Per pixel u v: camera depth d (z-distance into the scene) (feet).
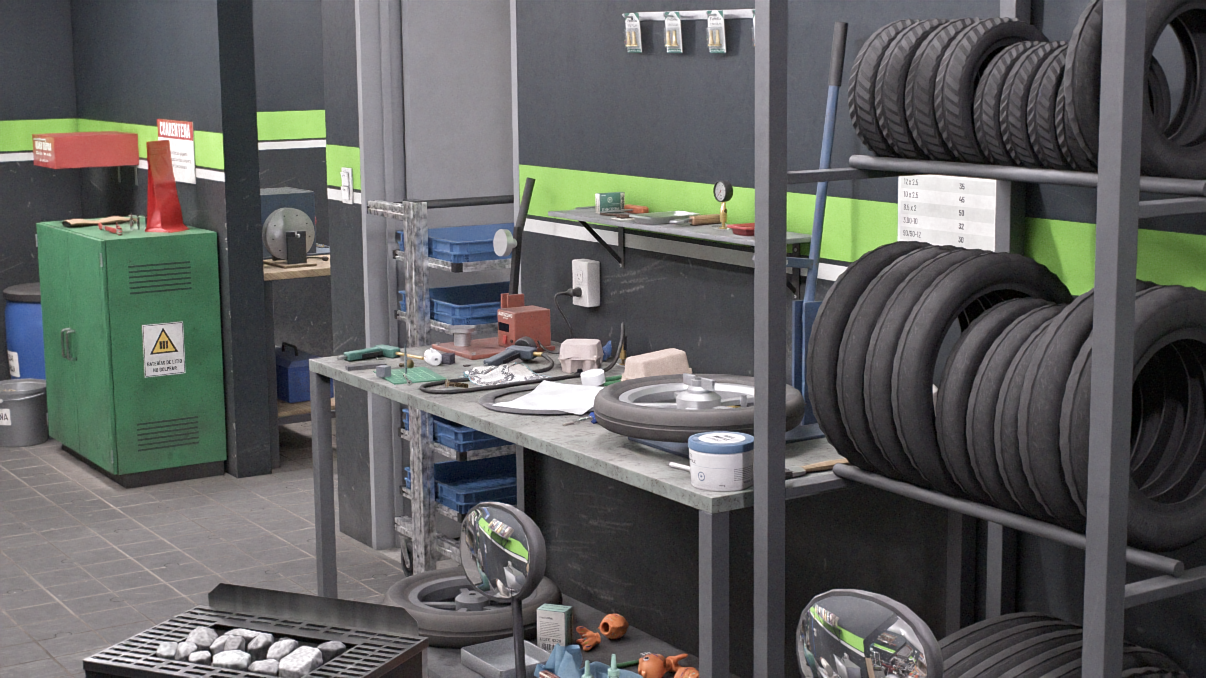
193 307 22.772
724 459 10.726
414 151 19.249
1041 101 9.088
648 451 11.830
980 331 9.590
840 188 12.715
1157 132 8.624
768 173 10.098
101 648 16.707
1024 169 9.358
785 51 10.049
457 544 17.735
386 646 10.581
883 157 10.268
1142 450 9.722
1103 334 8.171
